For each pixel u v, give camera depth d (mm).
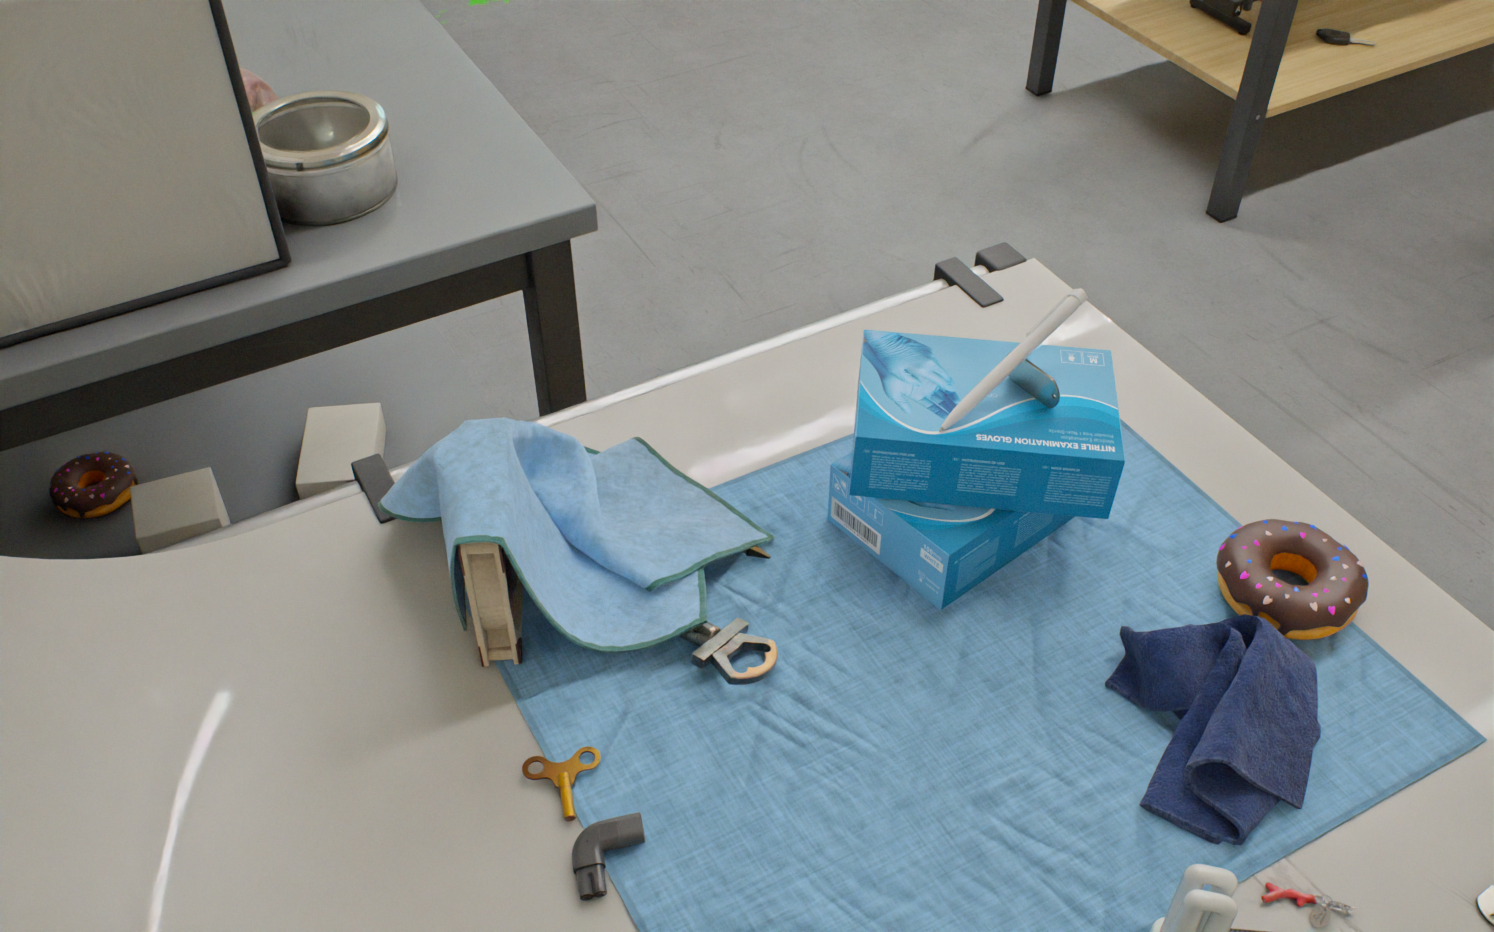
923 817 854
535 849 841
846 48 3058
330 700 924
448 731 905
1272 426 2144
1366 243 2500
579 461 1025
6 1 939
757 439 1108
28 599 926
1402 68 2530
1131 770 878
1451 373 2234
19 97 980
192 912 785
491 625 919
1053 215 2573
